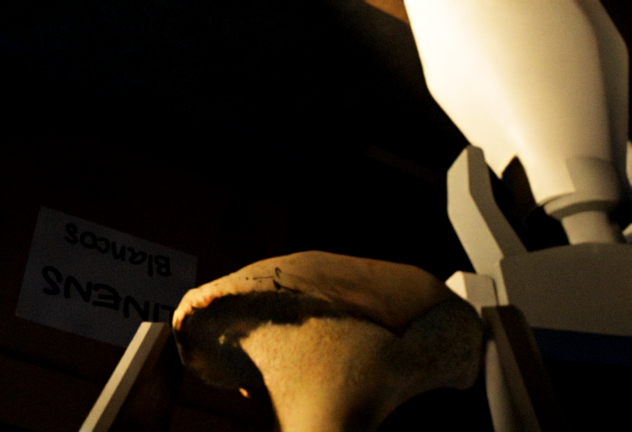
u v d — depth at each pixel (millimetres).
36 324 1254
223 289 134
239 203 1577
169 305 1358
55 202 1428
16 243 1345
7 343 1216
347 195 1687
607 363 157
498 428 111
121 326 1300
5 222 1366
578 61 191
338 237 1809
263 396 1292
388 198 1650
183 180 1567
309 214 1806
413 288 112
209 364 171
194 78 1482
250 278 126
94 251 1384
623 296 148
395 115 1395
